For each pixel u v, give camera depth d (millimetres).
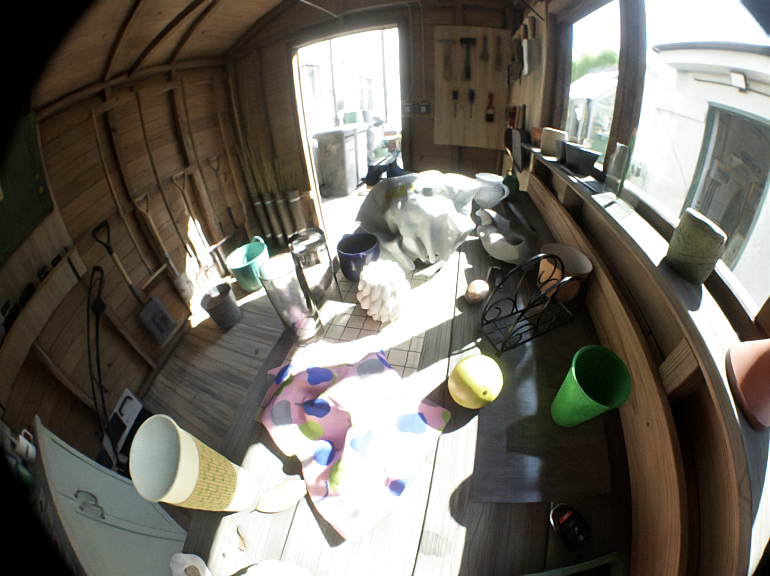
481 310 447
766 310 71
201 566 100
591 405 206
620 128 333
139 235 1029
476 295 437
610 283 362
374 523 193
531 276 519
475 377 276
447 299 470
